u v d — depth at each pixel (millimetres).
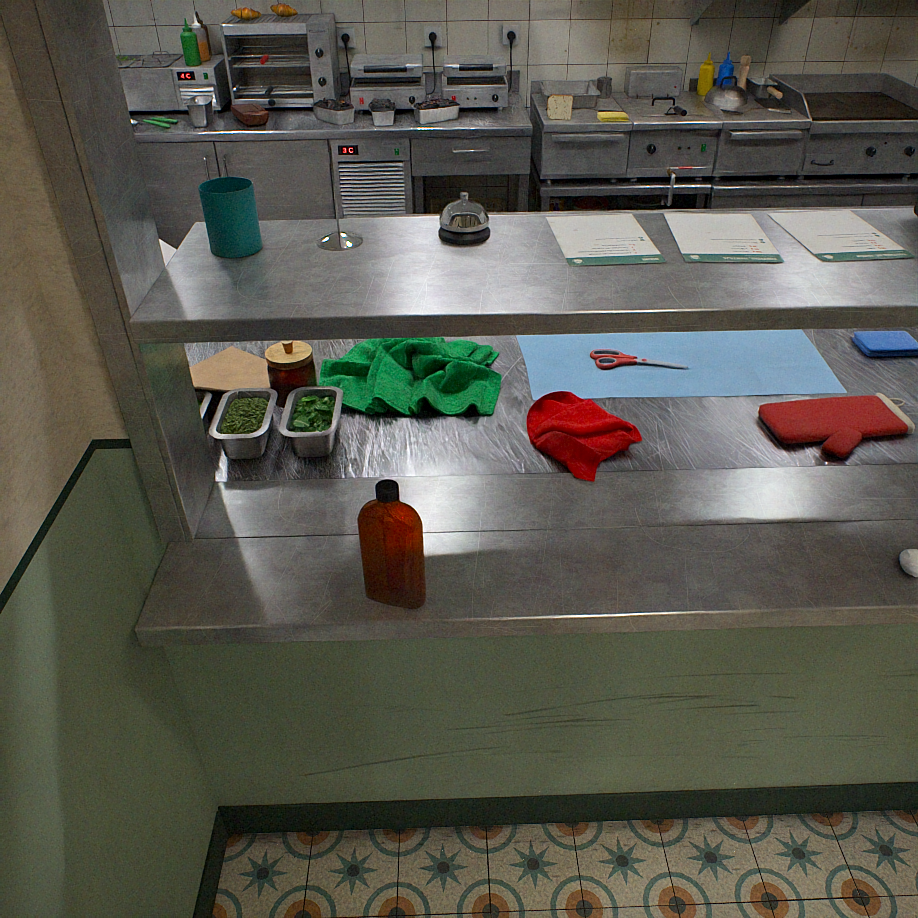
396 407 1625
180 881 1550
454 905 1735
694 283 1157
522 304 1106
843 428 1544
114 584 1284
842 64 4081
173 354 1255
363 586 1244
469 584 1246
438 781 1777
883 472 1467
